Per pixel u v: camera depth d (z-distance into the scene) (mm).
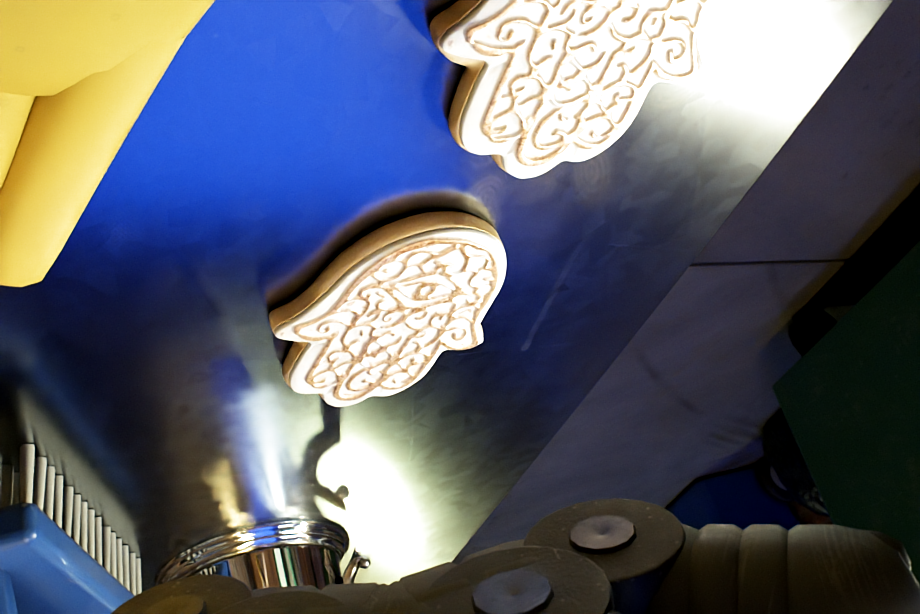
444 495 454
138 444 314
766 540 77
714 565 76
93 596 315
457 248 263
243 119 210
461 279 279
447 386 356
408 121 229
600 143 246
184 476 345
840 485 2020
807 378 2123
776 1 236
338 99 215
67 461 308
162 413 303
